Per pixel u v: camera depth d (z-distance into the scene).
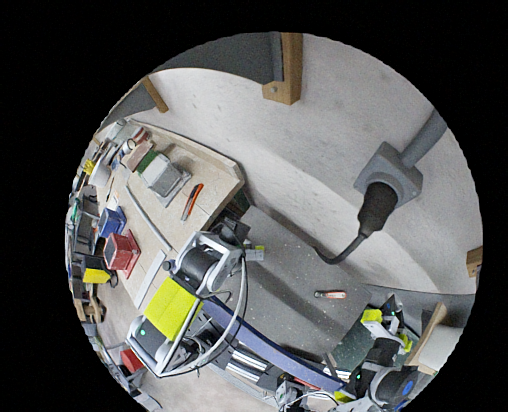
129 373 0.861
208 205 0.480
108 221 0.413
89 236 1.227
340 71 0.072
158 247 0.469
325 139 0.180
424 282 0.257
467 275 0.098
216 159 0.427
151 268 0.450
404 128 0.085
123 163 0.605
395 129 0.095
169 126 0.476
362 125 0.122
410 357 0.208
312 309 0.497
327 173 0.246
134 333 0.133
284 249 0.540
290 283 0.518
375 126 0.111
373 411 0.080
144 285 0.441
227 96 0.189
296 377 0.277
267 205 0.680
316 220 0.463
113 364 0.549
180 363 0.181
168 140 0.561
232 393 1.063
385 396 0.080
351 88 0.087
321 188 0.299
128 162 0.426
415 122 0.067
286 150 0.260
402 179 0.112
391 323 0.177
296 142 0.224
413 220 0.175
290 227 0.750
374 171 0.134
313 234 0.602
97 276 0.986
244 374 0.437
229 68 0.063
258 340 0.293
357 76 0.067
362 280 0.660
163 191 0.457
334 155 0.197
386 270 0.385
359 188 0.175
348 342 0.893
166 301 0.178
